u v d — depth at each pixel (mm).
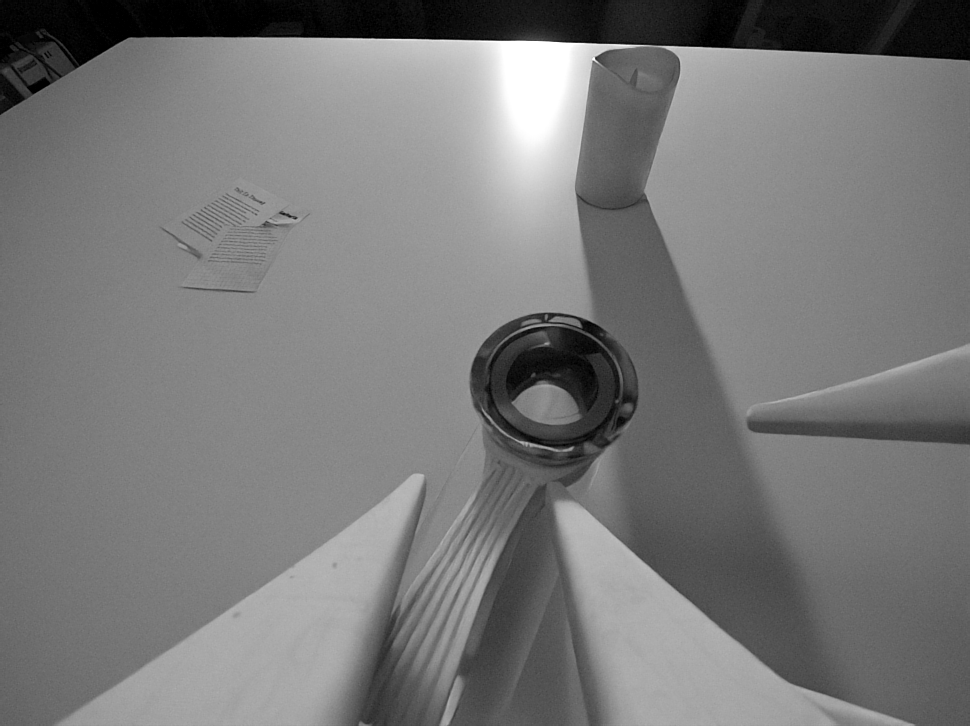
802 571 237
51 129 611
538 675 218
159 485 288
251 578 252
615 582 66
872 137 476
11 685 227
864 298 345
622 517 260
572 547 76
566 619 231
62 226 469
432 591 82
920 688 205
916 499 255
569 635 227
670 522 257
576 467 110
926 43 2148
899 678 207
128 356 355
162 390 333
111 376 344
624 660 51
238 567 256
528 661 222
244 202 470
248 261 413
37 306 397
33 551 267
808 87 549
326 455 294
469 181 469
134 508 280
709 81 572
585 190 425
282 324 365
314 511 273
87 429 317
